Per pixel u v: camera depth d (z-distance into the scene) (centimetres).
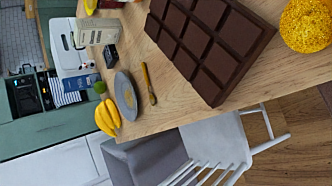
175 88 46.4
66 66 127.8
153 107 57.7
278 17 24.1
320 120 84.1
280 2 23.3
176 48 37.6
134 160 101.9
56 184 202.2
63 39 135.4
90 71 142.6
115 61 70.2
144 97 60.9
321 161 87.1
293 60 24.0
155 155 109.7
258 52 26.5
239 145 71.5
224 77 29.4
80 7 96.5
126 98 72.0
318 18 17.8
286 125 98.6
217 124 78.0
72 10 277.6
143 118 65.4
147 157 106.5
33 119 210.8
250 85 30.2
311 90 84.5
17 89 208.5
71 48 134.9
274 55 25.9
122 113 74.9
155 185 107.1
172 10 35.0
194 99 41.8
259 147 78.9
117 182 150.9
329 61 20.6
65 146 216.1
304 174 95.7
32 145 202.6
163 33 38.9
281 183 108.3
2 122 189.1
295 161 98.6
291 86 25.1
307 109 88.0
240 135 70.2
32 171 191.5
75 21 52.6
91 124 250.1
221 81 30.1
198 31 31.3
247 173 127.9
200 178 173.6
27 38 278.4
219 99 32.6
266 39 24.6
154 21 40.3
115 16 63.5
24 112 207.0
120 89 73.3
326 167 85.5
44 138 212.5
